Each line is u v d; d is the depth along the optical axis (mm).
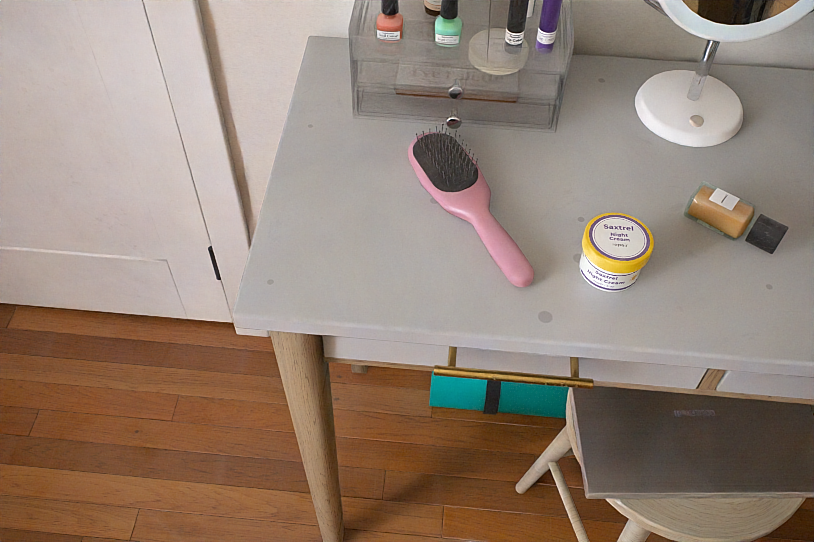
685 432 1021
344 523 1418
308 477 1151
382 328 775
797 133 950
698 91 939
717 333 774
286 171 900
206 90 1146
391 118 956
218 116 1184
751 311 791
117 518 1418
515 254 807
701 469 990
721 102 953
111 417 1539
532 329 774
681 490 973
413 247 835
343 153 919
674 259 830
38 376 1591
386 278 810
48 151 1312
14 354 1622
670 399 1050
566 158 919
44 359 1615
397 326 774
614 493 970
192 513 1427
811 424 1030
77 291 1619
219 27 1080
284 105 1178
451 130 945
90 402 1557
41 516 1418
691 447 1008
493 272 816
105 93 1201
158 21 1060
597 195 884
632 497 977
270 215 859
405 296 796
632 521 1052
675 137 930
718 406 1044
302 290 799
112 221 1441
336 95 980
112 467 1476
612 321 781
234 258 1452
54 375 1593
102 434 1517
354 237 842
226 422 1535
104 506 1431
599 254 767
